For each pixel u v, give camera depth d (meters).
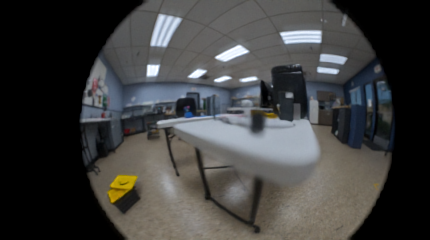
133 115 2.516
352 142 0.898
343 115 1.239
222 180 0.877
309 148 0.123
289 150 0.127
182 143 1.994
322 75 2.967
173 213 0.366
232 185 0.803
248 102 0.527
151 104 3.269
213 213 0.466
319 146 1.449
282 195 0.603
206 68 3.705
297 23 0.754
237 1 0.470
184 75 3.991
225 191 0.719
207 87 6.549
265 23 1.067
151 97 3.538
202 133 0.254
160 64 2.149
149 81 3.107
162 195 0.502
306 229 0.201
